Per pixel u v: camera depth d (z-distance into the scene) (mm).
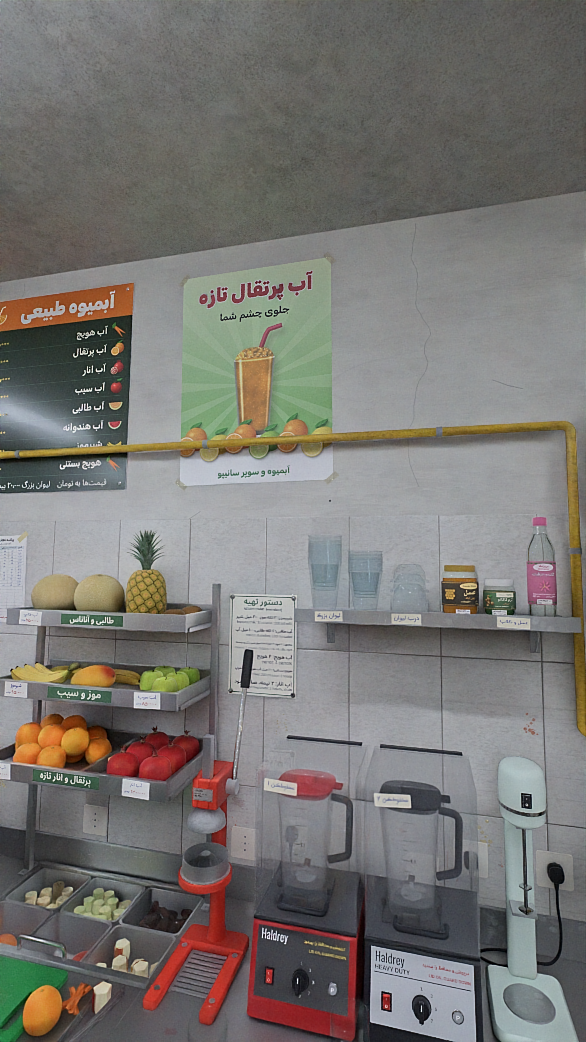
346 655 1478
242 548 1588
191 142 1283
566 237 1435
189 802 1557
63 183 1426
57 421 1804
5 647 1773
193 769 1412
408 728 1418
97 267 1827
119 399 1748
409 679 1429
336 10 975
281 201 1488
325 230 1614
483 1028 1074
